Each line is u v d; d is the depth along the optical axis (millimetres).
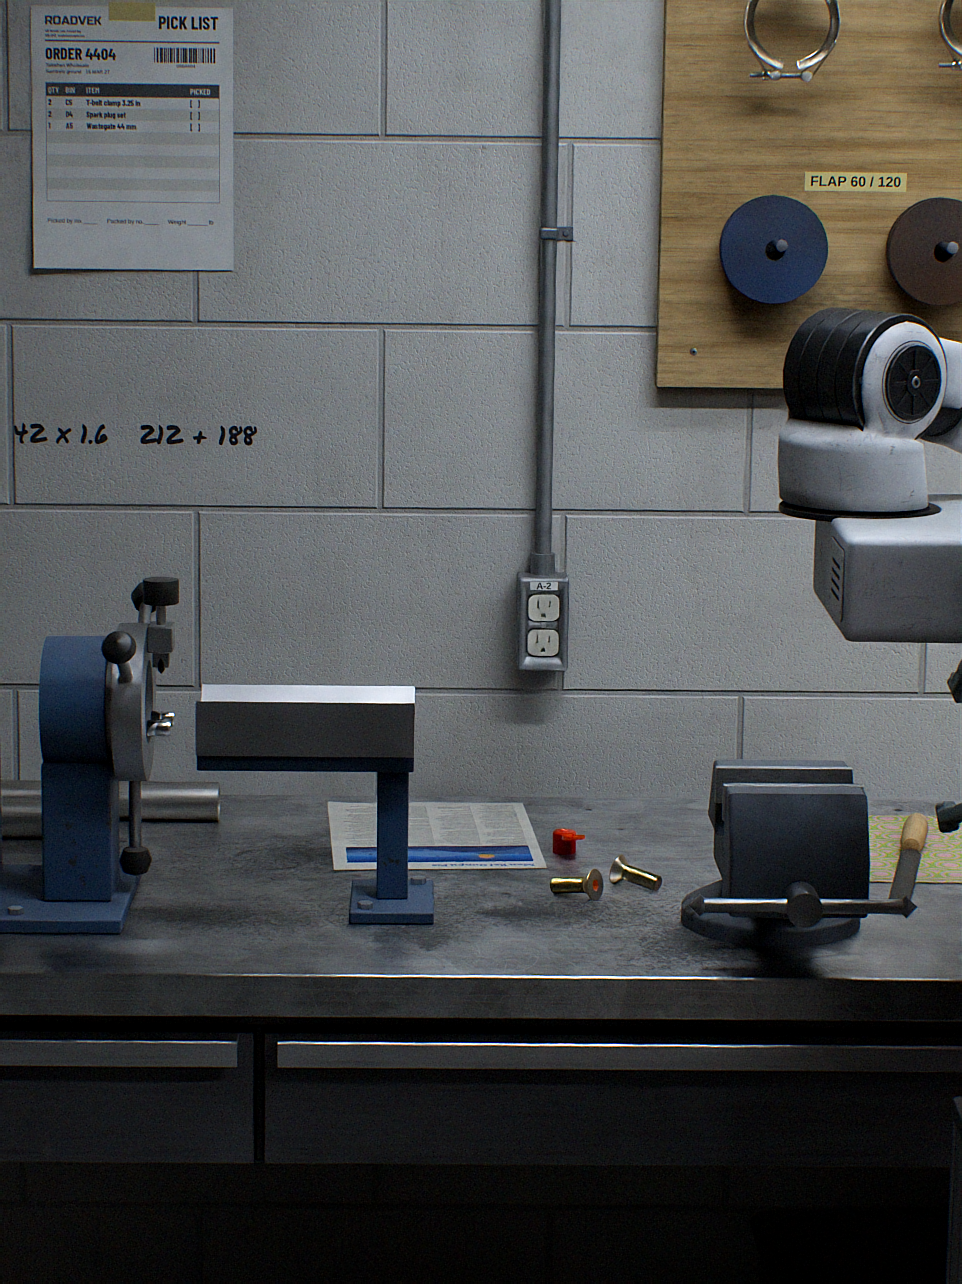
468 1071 2606
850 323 2263
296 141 3113
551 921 2733
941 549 2152
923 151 3106
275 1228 3336
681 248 3120
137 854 2747
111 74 3095
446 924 2718
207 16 3086
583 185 3128
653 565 3204
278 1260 3343
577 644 3219
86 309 3142
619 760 3244
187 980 2554
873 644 3225
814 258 3081
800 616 3218
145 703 2772
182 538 3189
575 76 3106
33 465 3171
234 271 3137
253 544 3192
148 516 3184
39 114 3101
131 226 3124
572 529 3195
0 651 3208
